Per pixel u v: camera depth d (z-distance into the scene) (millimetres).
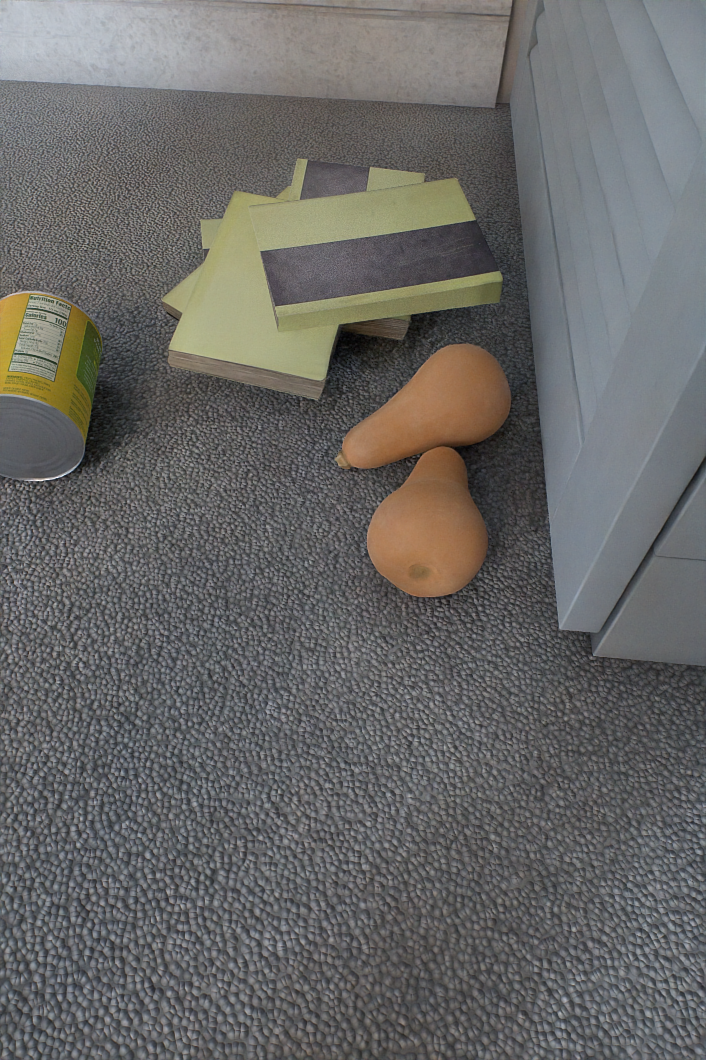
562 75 524
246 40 794
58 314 475
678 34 298
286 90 831
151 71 829
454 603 428
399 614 423
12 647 406
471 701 391
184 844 345
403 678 399
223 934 323
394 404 469
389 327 536
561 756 374
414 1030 302
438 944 322
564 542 396
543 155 569
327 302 490
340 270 504
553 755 374
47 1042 298
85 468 487
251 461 494
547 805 359
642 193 324
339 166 601
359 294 495
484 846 347
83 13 788
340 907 330
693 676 402
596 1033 303
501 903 332
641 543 325
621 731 382
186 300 551
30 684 393
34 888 333
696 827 353
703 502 296
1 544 449
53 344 457
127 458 493
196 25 787
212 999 308
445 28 768
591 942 323
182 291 555
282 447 502
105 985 310
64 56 824
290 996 309
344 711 386
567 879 338
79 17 792
